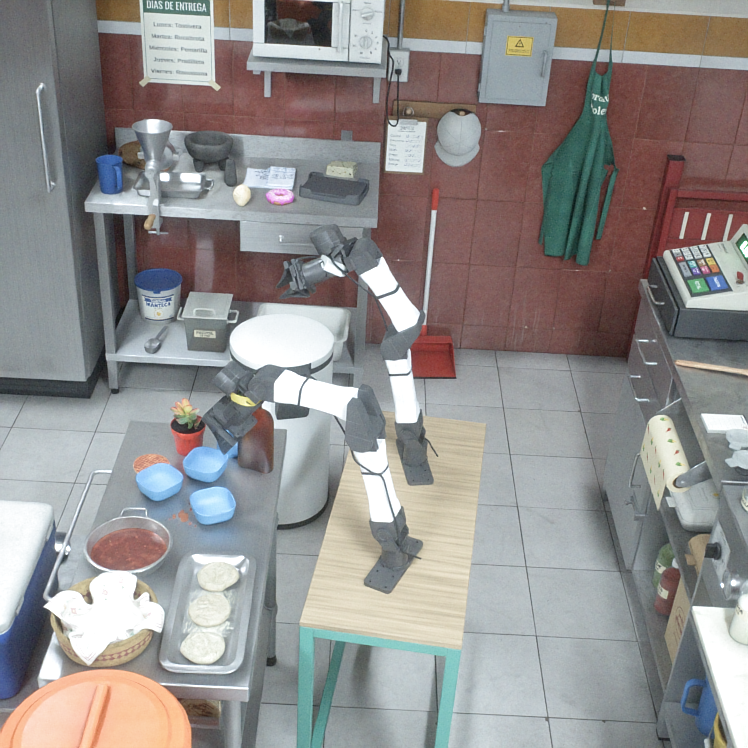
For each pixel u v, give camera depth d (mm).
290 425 3661
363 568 2606
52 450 4212
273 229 4101
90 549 2481
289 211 4080
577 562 3830
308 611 2477
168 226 4715
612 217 4653
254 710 2914
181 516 2618
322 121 4450
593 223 4536
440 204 4636
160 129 3988
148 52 4308
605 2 4164
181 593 2377
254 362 3543
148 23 4247
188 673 2213
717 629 2312
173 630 2284
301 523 3910
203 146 4250
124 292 4894
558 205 4596
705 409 3023
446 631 2448
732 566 2648
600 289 4841
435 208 4592
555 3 4187
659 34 4236
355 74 3877
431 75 4339
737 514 2641
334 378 4747
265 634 3145
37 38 3632
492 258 4769
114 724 1904
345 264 2647
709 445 2879
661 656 3315
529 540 3915
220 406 2586
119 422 4389
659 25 4217
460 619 2481
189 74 4353
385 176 4573
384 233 4713
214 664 2235
